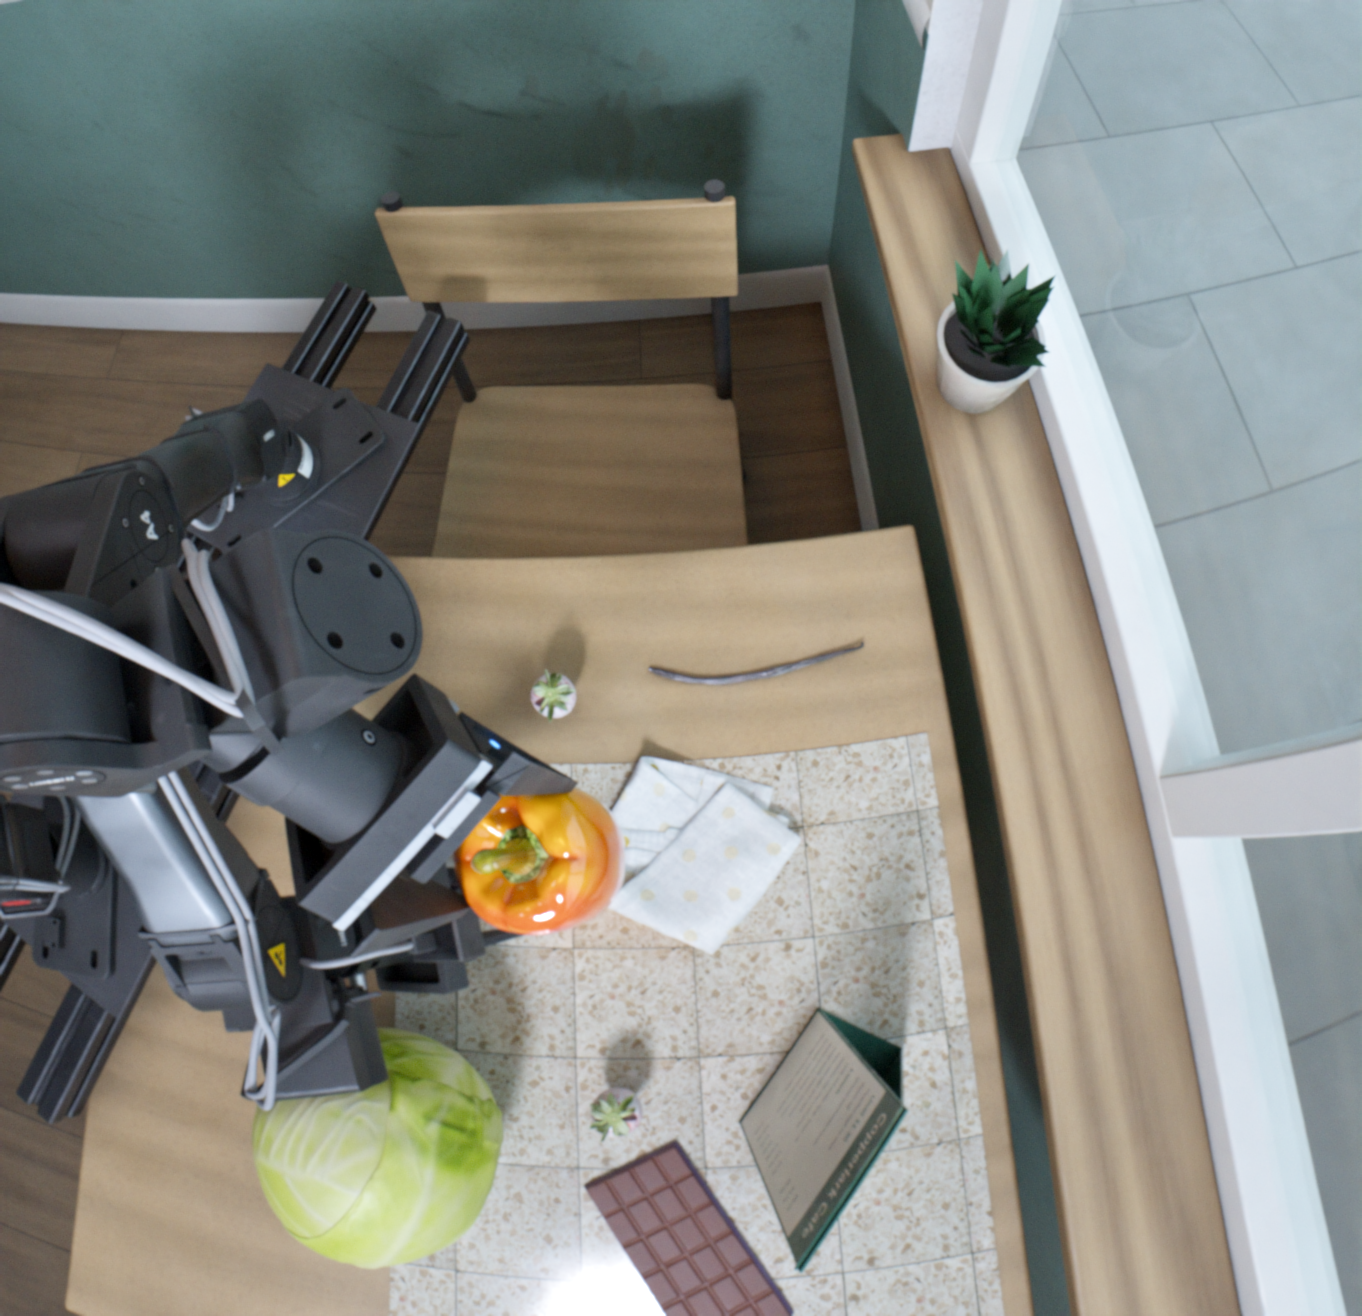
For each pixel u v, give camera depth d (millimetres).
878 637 584
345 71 1202
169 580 239
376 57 1186
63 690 186
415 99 1243
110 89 1211
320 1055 249
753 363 1558
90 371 1609
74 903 373
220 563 246
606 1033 361
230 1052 329
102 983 333
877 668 565
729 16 1161
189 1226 216
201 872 261
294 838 256
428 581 651
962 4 798
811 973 386
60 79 1194
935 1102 296
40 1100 254
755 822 473
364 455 694
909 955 386
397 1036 315
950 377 665
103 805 256
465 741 275
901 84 942
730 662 583
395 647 246
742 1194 260
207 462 485
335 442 704
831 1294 196
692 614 618
